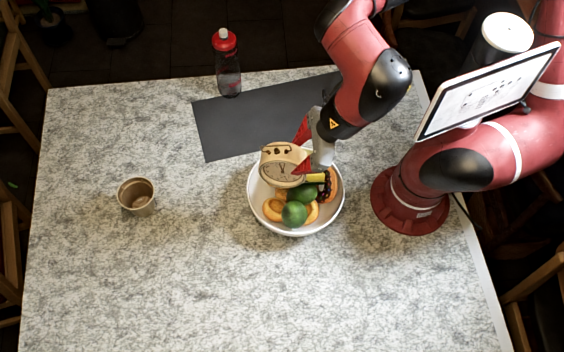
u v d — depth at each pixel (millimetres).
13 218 1590
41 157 1339
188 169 1326
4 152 2173
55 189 1292
